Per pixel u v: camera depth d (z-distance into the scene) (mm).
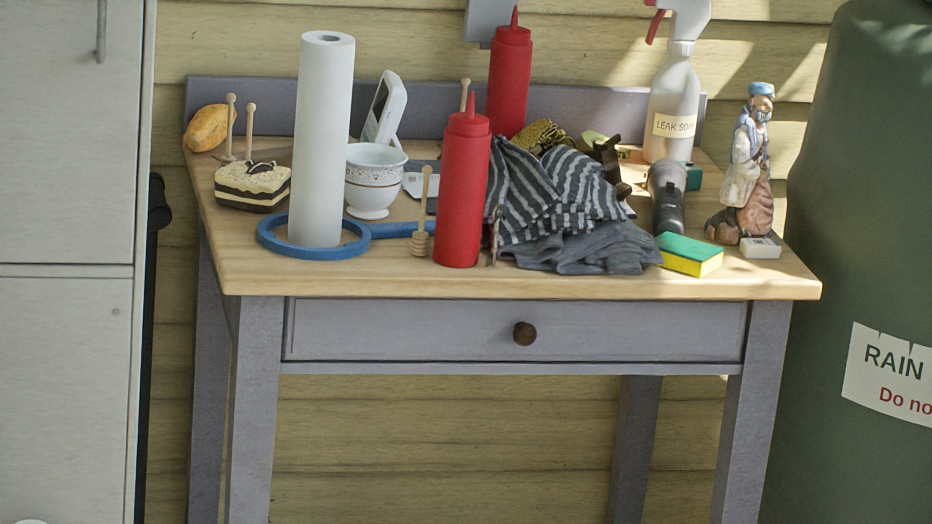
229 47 3099
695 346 2827
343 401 3336
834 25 2914
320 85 2675
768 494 3065
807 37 3260
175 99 3115
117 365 2648
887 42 2795
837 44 2883
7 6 2466
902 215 2780
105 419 2671
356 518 3404
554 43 3188
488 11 3100
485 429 3393
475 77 3179
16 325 2606
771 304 2823
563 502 3465
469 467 3405
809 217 2902
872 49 2803
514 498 3446
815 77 3280
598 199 2815
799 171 2972
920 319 2793
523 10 3154
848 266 2848
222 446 3234
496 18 3105
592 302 2777
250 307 2691
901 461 2861
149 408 3234
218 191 2846
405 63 3154
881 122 2790
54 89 2510
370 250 2762
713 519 2961
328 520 3396
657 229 2851
